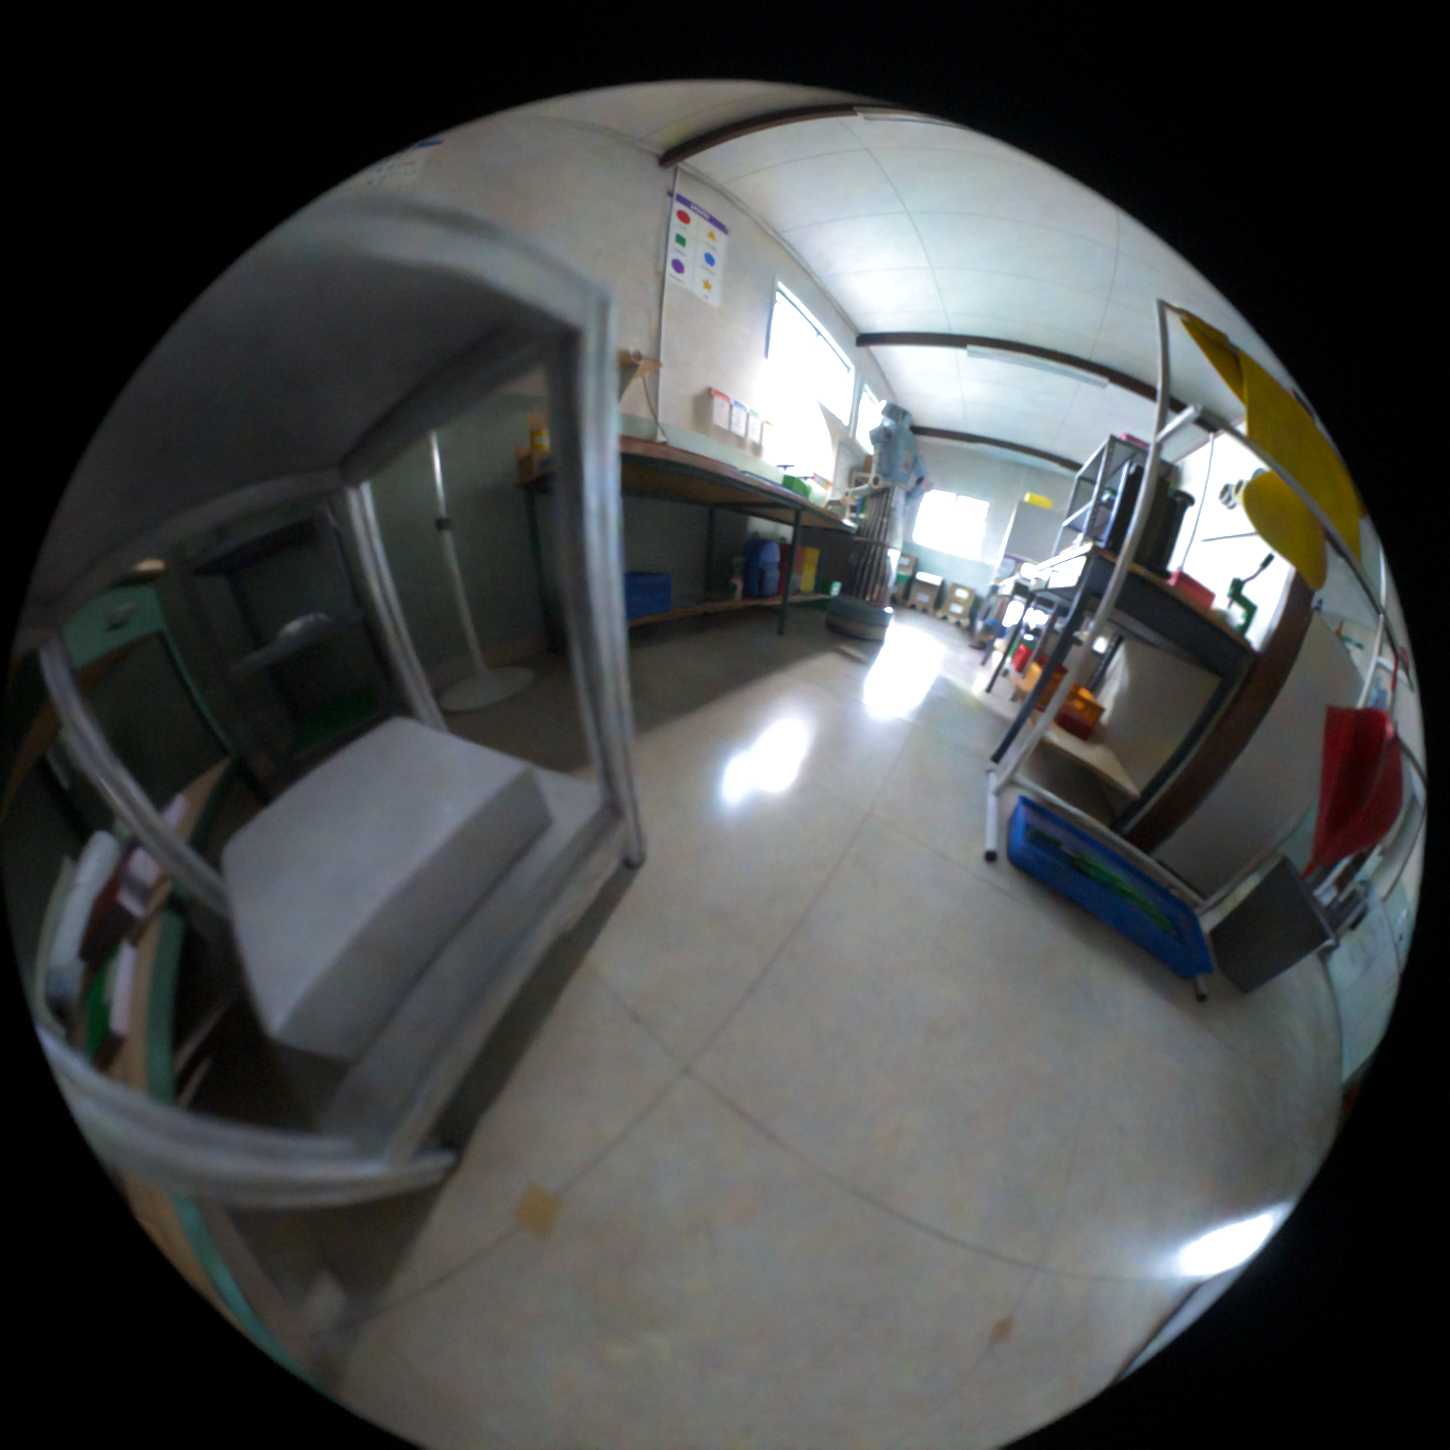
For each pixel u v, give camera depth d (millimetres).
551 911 319
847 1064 317
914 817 664
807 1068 316
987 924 460
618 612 276
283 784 593
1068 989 345
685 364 907
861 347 1399
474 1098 248
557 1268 123
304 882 181
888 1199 188
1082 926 433
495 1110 244
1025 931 442
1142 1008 273
